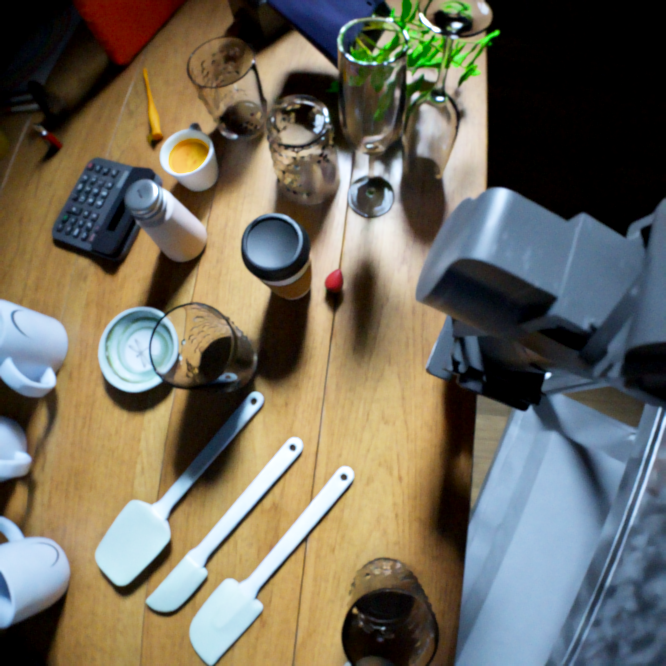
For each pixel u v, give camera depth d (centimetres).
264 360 45.0
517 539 86.4
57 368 44.9
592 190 129.7
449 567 40.3
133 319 44.8
